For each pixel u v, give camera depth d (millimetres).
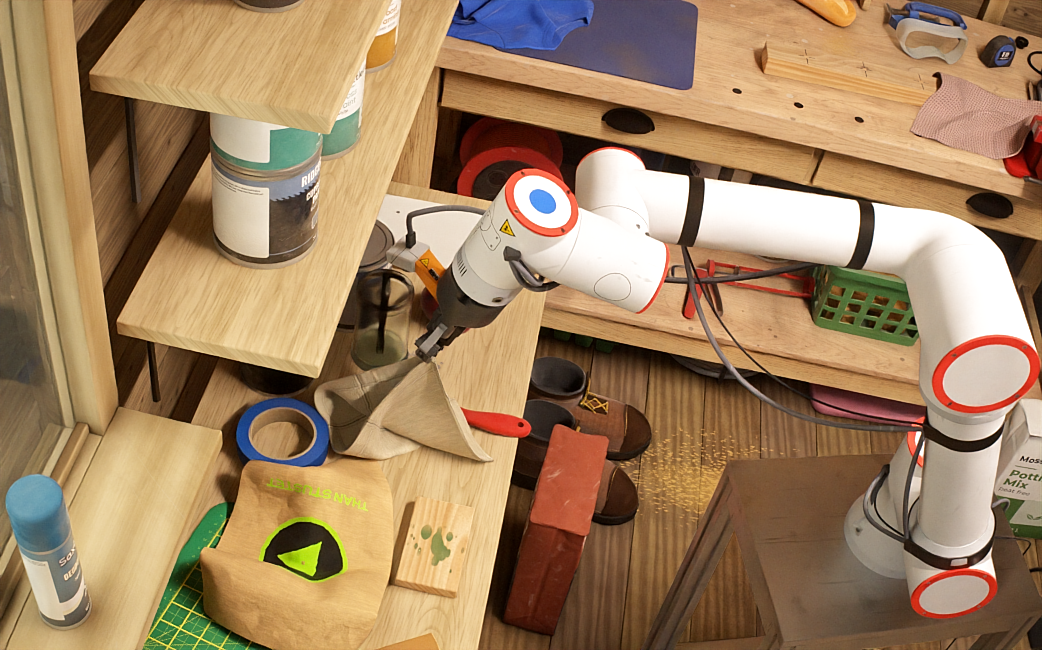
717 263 2753
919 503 1421
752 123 2159
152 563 1024
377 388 1439
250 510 1346
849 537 1680
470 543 1375
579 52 2192
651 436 2666
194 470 1103
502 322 1639
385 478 1422
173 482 1090
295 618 1224
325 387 1448
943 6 2618
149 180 1237
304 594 1242
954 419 1231
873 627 1585
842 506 1734
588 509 2107
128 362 1293
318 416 1446
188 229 1191
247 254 1151
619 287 1196
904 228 1273
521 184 1166
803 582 1627
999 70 2413
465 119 3071
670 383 2843
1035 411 2431
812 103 2190
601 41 2231
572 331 2692
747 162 2287
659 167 2712
